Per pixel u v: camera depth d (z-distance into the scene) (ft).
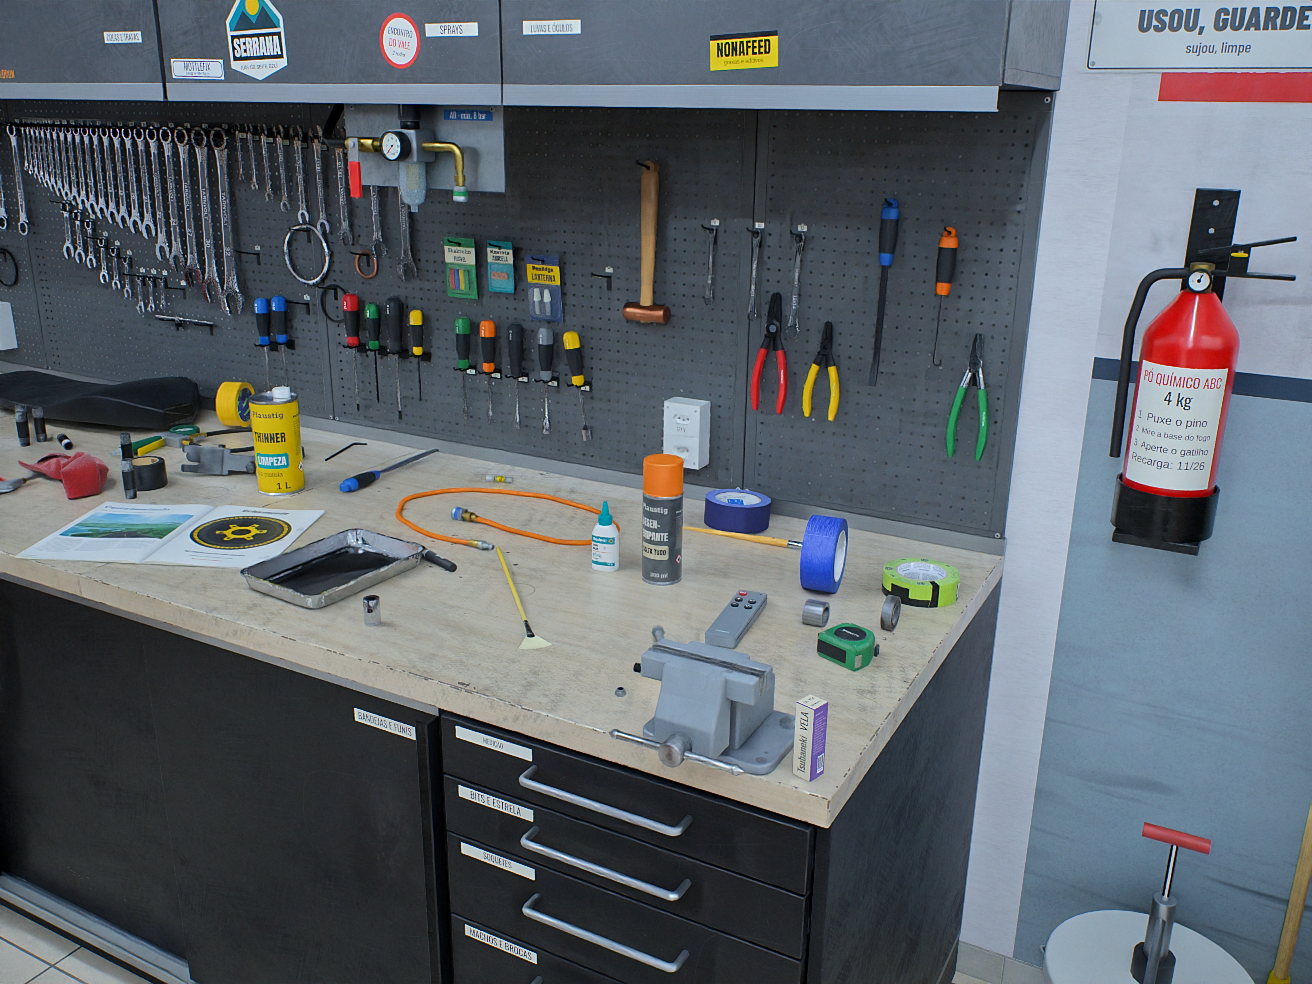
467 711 4.889
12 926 7.652
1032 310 6.061
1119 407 5.703
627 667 5.080
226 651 5.674
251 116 8.294
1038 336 6.082
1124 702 6.396
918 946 6.097
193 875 6.358
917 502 6.660
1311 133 5.259
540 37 5.544
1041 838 6.863
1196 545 5.533
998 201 5.918
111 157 8.997
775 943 4.409
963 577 6.136
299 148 7.982
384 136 6.181
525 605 5.700
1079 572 6.319
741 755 4.308
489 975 5.264
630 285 7.088
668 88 5.297
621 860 4.675
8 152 9.576
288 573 6.030
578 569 6.160
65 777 6.912
